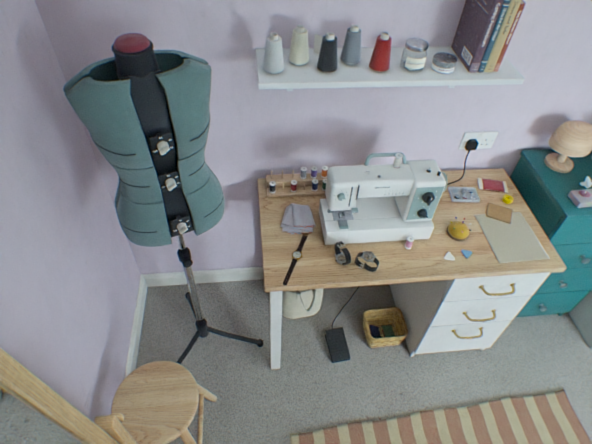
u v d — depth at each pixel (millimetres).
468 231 1649
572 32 1524
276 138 1721
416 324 2027
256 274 2360
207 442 1836
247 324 2211
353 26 1335
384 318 2231
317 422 1910
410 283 2078
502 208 1778
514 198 1829
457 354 2154
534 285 1711
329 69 1332
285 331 2195
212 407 1932
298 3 1349
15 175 1109
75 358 1413
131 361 1981
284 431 1879
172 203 1323
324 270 1537
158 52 1128
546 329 2271
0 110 1057
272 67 1308
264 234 1635
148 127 1103
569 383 2081
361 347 2156
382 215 1621
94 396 1556
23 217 1138
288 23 1391
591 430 1941
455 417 1940
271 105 1607
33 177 1201
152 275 2276
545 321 2302
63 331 1336
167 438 1427
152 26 1351
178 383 1550
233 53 1444
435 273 1550
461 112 1727
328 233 1558
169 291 2320
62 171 1389
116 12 1309
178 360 2004
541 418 1959
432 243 1643
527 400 2005
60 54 1383
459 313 1816
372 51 1459
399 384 2040
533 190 1842
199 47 1416
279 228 1658
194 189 1310
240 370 2050
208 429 1871
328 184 1495
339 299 2335
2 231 1039
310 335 2187
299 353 2120
